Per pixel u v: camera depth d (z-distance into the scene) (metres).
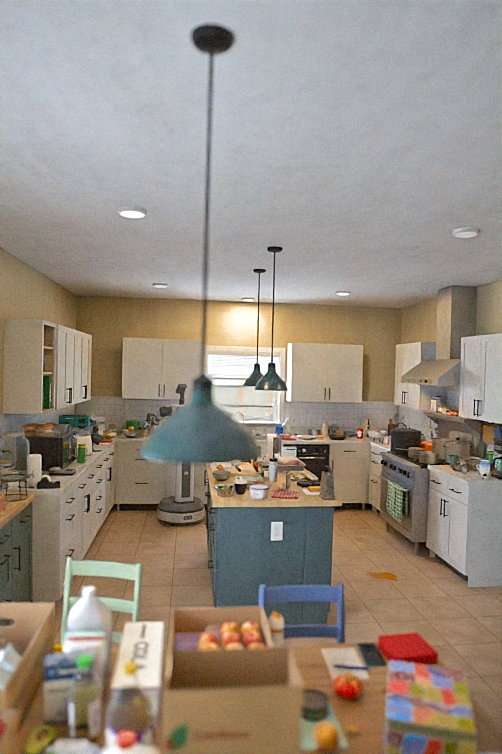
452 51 1.462
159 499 6.546
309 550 3.662
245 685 1.299
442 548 4.816
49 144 2.176
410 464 5.237
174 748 1.109
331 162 2.317
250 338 7.262
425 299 6.547
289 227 3.413
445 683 1.543
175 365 6.830
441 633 3.606
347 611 3.939
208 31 1.383
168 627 3.624
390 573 4.713
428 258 4.205
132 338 6.751
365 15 1.324
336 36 1.418
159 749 1.404
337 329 7.402
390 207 2.930
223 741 1.122
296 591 2.115
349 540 5.635
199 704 1.114
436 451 5.574
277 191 2.723
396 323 7.501
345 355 7.090
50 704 1.473
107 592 4.162
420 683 1.543
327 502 3.639
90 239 3.850
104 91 1.741
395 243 3.751
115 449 6.474
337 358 7.078
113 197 2.873
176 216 3.221
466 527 4.406
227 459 1.311
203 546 5.337
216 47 1.433
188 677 1.282
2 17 1.348
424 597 4.204
